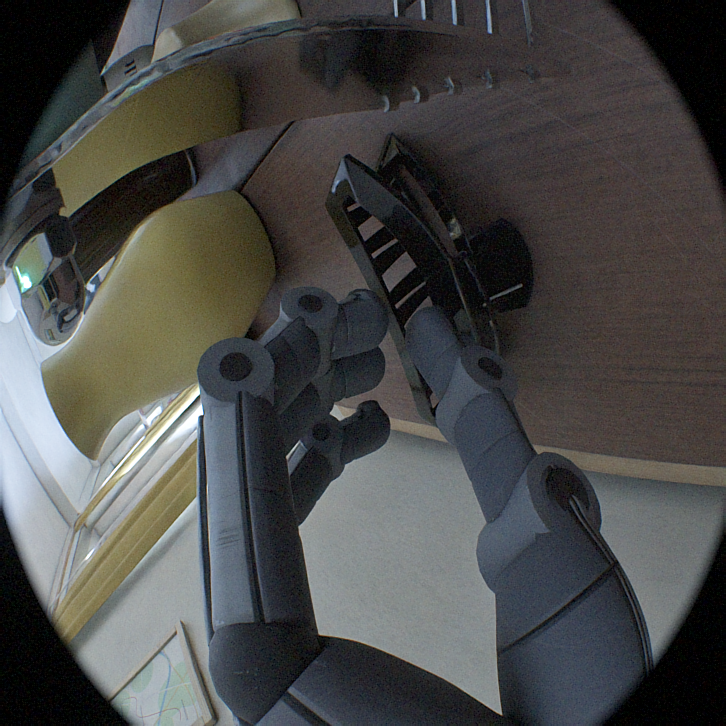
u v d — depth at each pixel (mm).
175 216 194
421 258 117
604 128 72
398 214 113
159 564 1117
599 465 511
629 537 410
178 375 208
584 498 60
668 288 79
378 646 534
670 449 102
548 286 118
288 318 85
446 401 94
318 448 114
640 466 437
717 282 62
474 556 587
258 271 235
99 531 2026
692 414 88
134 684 605
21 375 2435
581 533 51
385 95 72
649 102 55
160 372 197
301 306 88
